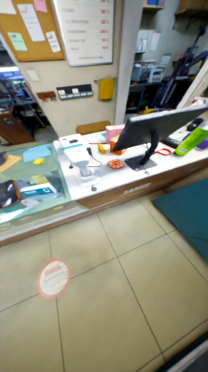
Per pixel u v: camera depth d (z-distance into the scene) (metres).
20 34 0.711
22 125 2.061
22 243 0.978
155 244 0.925
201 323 0.639
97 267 0.837
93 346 0.602
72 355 0.586
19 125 1.966
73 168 0.438
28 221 0.608
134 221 1.067
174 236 0.960
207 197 0.552
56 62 0.885
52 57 0.849
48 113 1.218
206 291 0.725
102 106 1.362
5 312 0.702
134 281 0.774
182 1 1.947
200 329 0.624
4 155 0.508
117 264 0.844
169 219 0.986
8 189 0.364
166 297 0.714
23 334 0.640
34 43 0.762
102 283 0.774
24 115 2.456
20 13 0.649
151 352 0.581
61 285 0.776
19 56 0.790
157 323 0.645
